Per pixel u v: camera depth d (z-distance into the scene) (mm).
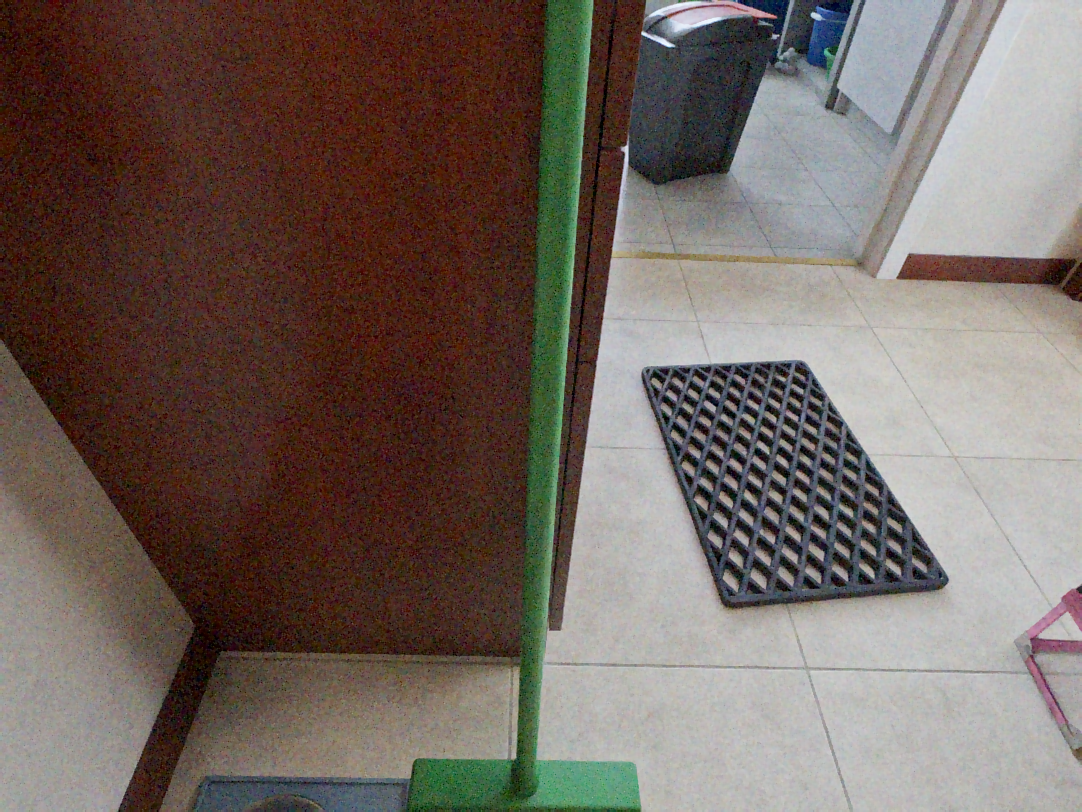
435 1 373
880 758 872
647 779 842
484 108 414
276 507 706
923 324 1647
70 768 648
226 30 383
